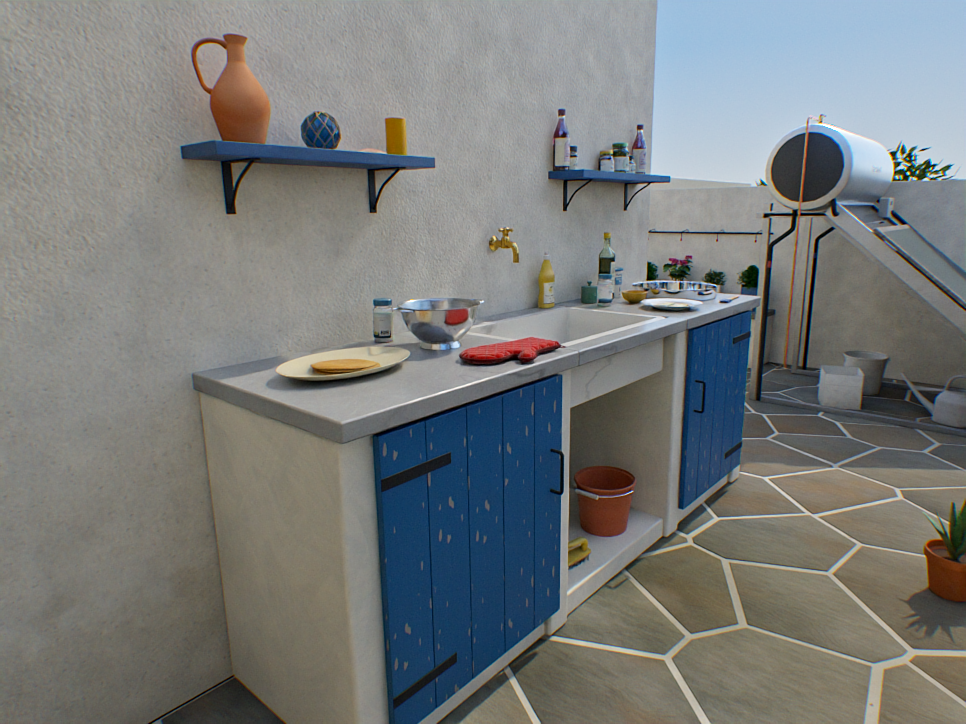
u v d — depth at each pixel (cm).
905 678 174.8
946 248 446.4
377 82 188.2
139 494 152.6
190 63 148.1
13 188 126.3
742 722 160.4
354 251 190.2
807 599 210.7
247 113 144.8
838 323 499.9
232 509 158.5
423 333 177.4
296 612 145.8
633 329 209.2
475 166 224.2
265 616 157.0
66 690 146.3
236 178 160.1
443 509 144.6
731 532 254.8
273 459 140.1
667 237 580.0
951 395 374.7
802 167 370.9
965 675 175.7
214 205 156.8
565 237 271.5
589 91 270.2
